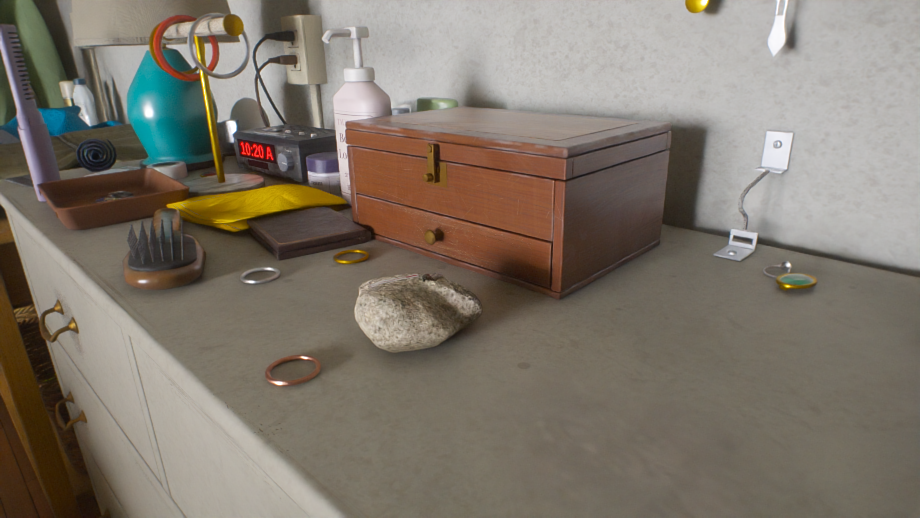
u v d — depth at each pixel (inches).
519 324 15.83
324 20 39.26
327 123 42.35
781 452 10.71
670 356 14.07
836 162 20.23
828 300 16.89
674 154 24.37
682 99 23.50
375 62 36.62
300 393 12.86
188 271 18.66
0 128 57.45
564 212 16.30
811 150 20.69
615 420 11.74
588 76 26.25
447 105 27.22
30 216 27.26
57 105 86.87
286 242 21.07
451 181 19.03
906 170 18.86
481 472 10.38
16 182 34.00
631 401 12.35
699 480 10.04
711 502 9.55
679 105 23.65
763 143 21.77
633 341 14.81
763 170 21.35
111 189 30.64
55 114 59.32
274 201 25.89
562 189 16.08
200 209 26.56
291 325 16.02
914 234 19.16
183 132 35.87
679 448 10.88
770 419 11.65
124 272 18.60
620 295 17.51
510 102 29.83
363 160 22.01
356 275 19.43
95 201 29.10
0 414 69.43
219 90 53.70
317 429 11.64
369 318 13.69
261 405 12.45
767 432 11.27
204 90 29.04
